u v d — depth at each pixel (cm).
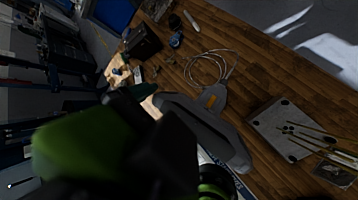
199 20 34.6
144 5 45.3
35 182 91.0
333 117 20.2
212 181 28.5
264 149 26.6
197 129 9.8
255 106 27.6
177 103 12.1
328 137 17.8
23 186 84.5
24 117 111.2
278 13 81.8
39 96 138.2
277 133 22.0
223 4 103.2
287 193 24.0
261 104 26.9
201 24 34.3
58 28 259.6
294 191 23.4
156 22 40.7
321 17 69.3
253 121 24.4
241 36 28.7
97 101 157.2
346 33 63.6
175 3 38.2
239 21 28.7
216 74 32.6
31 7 251.1
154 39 36.9
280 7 80.9
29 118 115.2
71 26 275.2
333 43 66.9
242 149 9.2
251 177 28.0
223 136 9.7
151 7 44.9
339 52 65.6
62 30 268.2
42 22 196.7
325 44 69.0
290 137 20.9
